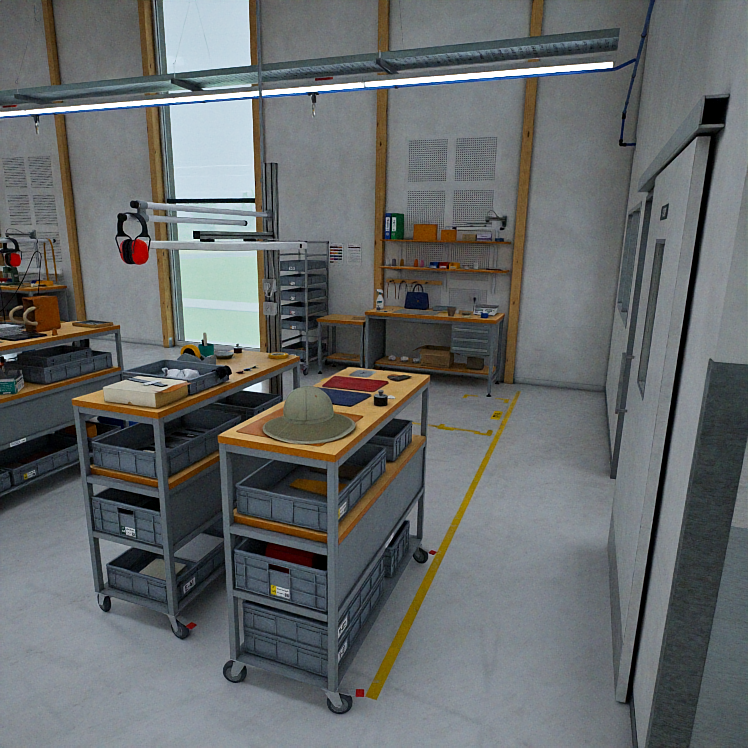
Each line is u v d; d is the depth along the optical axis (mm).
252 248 2585
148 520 2441
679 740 1708
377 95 6889
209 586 2926
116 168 8633
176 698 2220
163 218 2422
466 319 6395
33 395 3730
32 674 2327
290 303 7551
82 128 8696
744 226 1365
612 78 6054
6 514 3627
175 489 2419
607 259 6463
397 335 7590
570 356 6846
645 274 2847
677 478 1769
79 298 9370
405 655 2470
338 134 7269
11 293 9511
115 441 2632
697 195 1761
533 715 2171
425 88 6762
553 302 6778
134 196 8628
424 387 2874
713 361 1457
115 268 9073
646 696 1895
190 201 8334
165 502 2367
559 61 4207
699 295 1735
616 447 4267
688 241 1797
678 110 2725
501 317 6641
